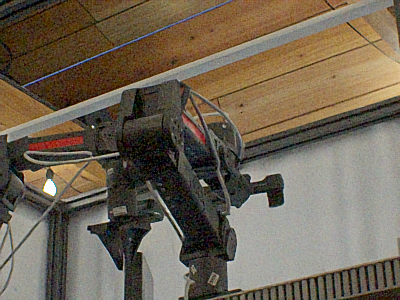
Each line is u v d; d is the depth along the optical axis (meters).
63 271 2.932
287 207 2.623
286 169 2.670
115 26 4.111
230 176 1.736
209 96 4.018
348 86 3.731
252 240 2.640
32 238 2.937
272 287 1.446
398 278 1.344
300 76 3.820
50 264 2.935
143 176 1.487
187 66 2.384
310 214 2.584
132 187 1.933
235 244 1.642
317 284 1.411
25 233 2.917
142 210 1.970
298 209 2.602
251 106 3.932
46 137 2.000
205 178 1.731
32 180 3.703
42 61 4.326
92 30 4.146
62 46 4.240
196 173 1.659
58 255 2.932
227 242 1.604
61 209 2.995
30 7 2.085
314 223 2.571
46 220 3.015
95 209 3.003
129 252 1.901
